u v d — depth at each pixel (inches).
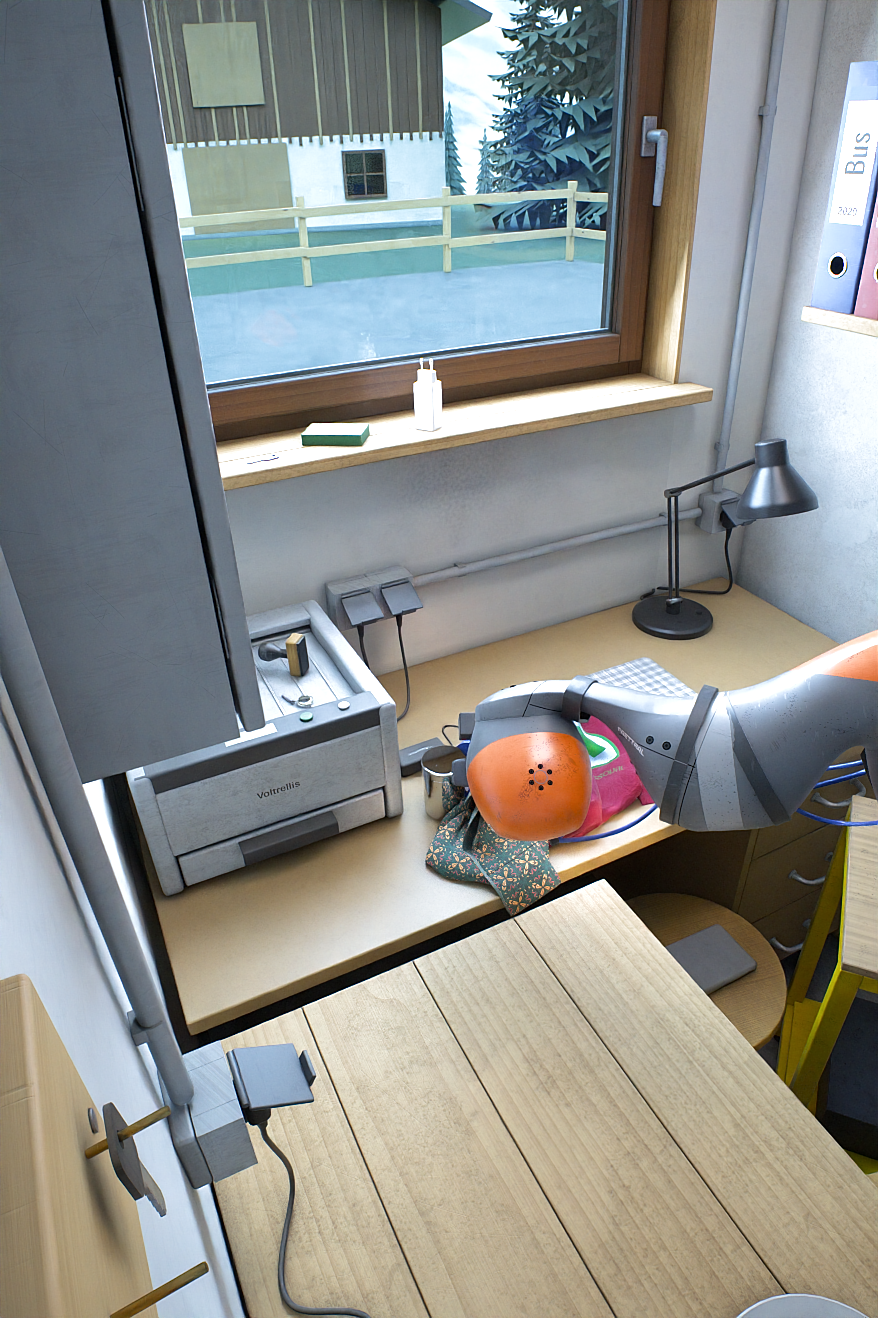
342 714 44.67
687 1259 29.44
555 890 82.81
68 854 20.91
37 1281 6.38
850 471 62.45
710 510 68.96
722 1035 37.18
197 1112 24.85
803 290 61.74
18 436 16.98
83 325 16.54
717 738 29.51
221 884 45.96
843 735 28.44
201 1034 70.16
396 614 56.26
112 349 17.00
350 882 45.86
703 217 57.09
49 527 18.14
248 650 21.97
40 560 18.39
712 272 59.65
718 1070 35.75
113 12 14.29
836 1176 31.65
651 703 31.60
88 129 14.96
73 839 18.66
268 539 54.23
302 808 46.08
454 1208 31.32
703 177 55.57
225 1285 25.66
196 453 18.87
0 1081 7.87
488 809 32.22
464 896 44.76
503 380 60.88
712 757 29.39
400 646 59.76
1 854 12.68
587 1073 35.90
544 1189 31.82
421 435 53.47
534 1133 33.73
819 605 68.80
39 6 13.73
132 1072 20.24
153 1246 15.06
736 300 61.83
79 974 16.78
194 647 21.17
